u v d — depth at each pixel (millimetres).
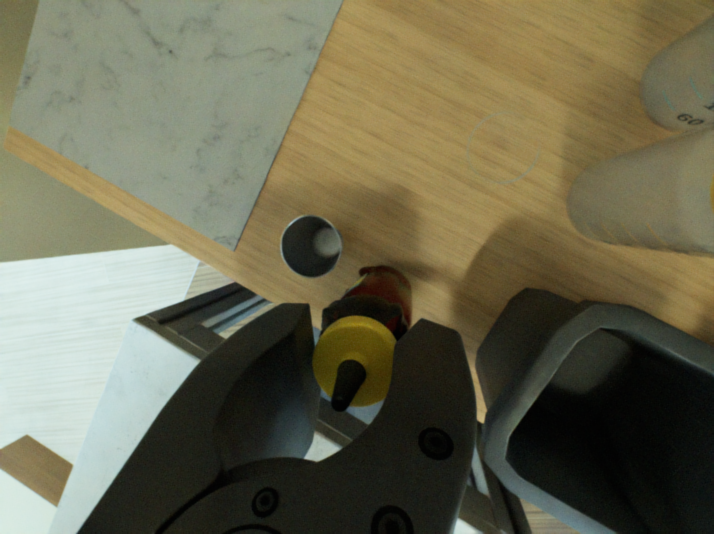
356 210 273
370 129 263
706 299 238
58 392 1266
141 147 296
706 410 191
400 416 86
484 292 265
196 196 293
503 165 250
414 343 116
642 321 148
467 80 246
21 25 417
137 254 1123
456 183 257
